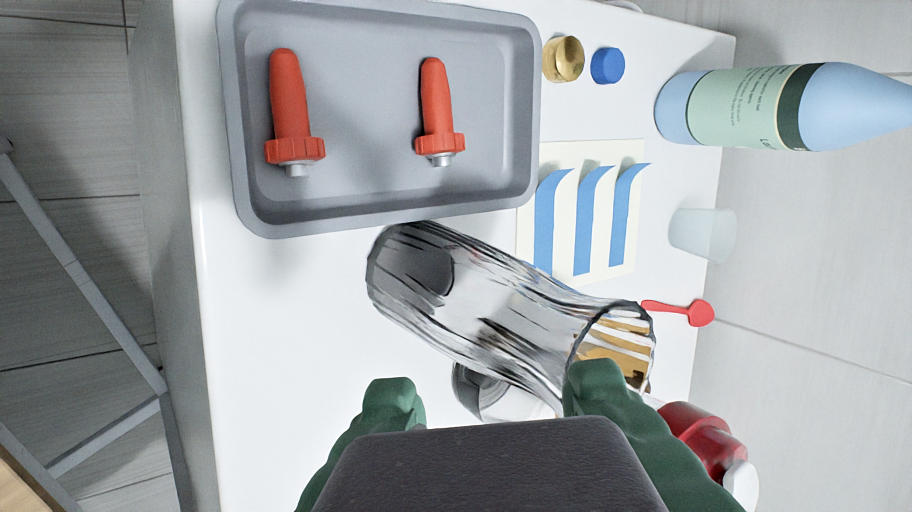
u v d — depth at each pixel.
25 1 0.858
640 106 0.525
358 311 0.391
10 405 0.962
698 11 0.680
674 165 0.578
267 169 0.329
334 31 0.335
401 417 0.148
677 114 0.512
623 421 0.132
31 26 0.869
